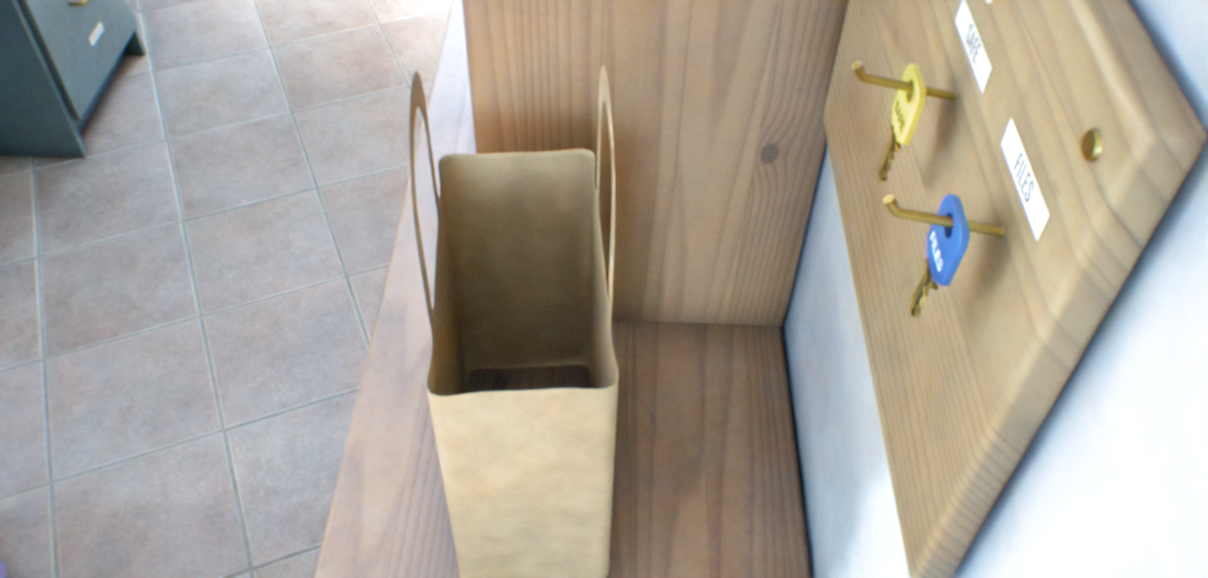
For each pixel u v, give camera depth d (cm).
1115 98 28.6
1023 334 34.3
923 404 44.8
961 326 40.3
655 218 82.4
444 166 71.0
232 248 223.0
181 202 233.0
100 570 171.1
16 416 192.0
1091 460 33.8
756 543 77.1
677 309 90.5
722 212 81.7
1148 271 30.6
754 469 81.6
